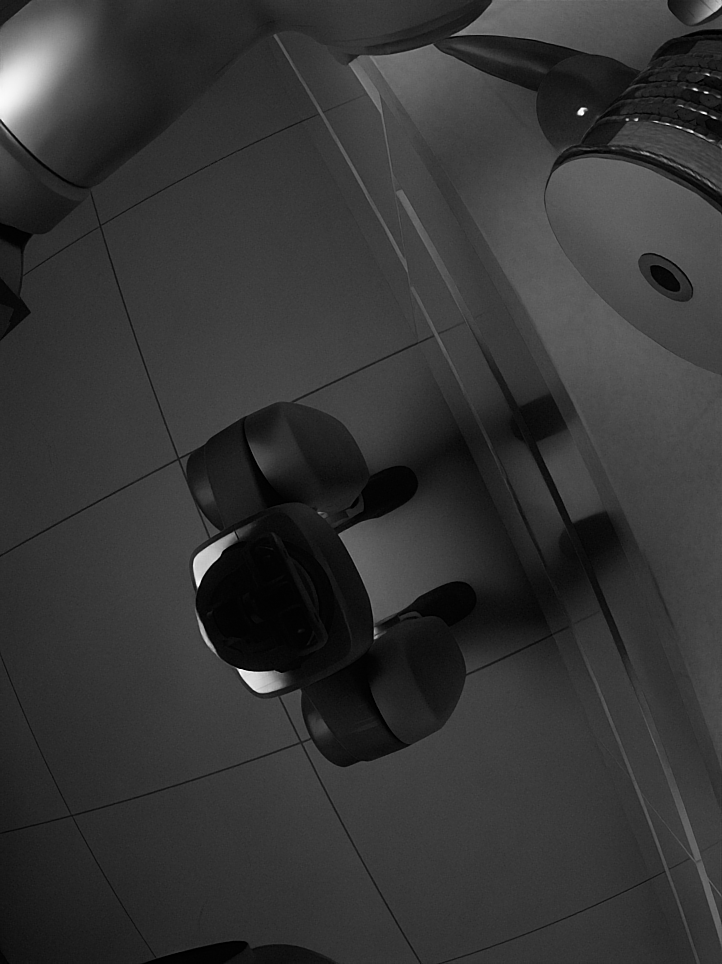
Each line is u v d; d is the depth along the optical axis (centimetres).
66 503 131.9
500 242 34.4
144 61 13.9
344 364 128.4
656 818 68.8
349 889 118.8
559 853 115.4
